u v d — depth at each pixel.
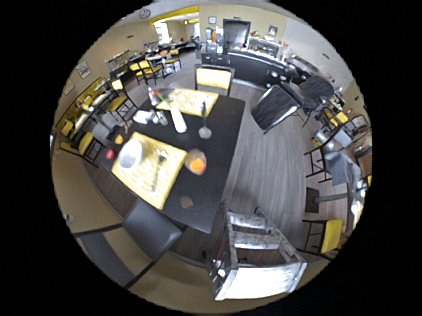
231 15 1.397
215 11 1.322
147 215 0.513
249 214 0.916
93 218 0.404
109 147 0.427
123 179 0.344
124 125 0.506
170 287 0.239
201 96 0.609
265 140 1.362
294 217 0.843
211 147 0.433
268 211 0.918
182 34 3.852
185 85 2.108
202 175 0.376
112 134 1.390
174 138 0.453
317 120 1.797
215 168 0.390
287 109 0.982
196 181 0.365
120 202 0.890
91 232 0.192
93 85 1.433
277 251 0.659
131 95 2.099
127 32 1.207
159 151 0.414
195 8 1.181
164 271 0.382
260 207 0.946
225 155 0.416
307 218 0.802
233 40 3.776
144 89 2.185
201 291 0.269
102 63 1.310
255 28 1.662
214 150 0.426
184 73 2.578
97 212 0.522
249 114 1.612
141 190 0.331
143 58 2.589
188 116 0.521
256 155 1.246
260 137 1.384
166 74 2.533
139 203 0.545
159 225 0.490
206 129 0.470
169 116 0.524
